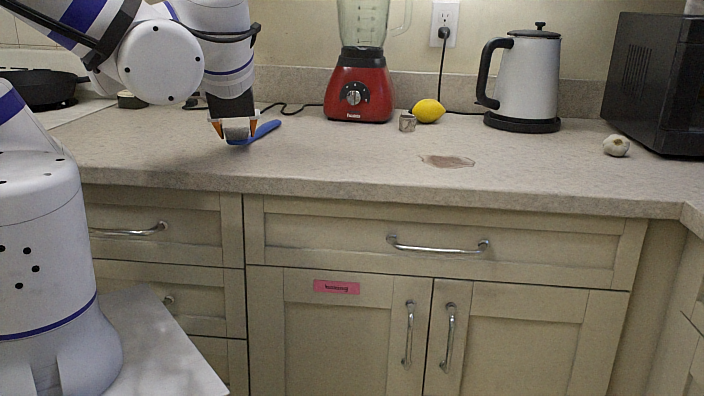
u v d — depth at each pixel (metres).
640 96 1.181
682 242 0.946
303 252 0.992
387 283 1.000
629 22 1.262
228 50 0.827
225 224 0.986
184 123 1.245
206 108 1.393
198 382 0.714
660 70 1.099
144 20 0.621
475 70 1.449
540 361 1.039
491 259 0.974
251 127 1.034
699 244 0.867
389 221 0.965
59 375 0.645
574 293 0.975
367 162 1.010
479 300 0.996
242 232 0.989
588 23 1.386
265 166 0.966
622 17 1.303
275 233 0.992
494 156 1.077
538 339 1.022
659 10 1.362
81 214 0.650
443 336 1.028
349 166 0.983
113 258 1.030
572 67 1.426
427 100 1.309
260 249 0.997
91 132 1.143
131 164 0.950
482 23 1.407
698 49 1.010
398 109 1.480
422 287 0.996
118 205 0.999
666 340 0.987
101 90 0.769
